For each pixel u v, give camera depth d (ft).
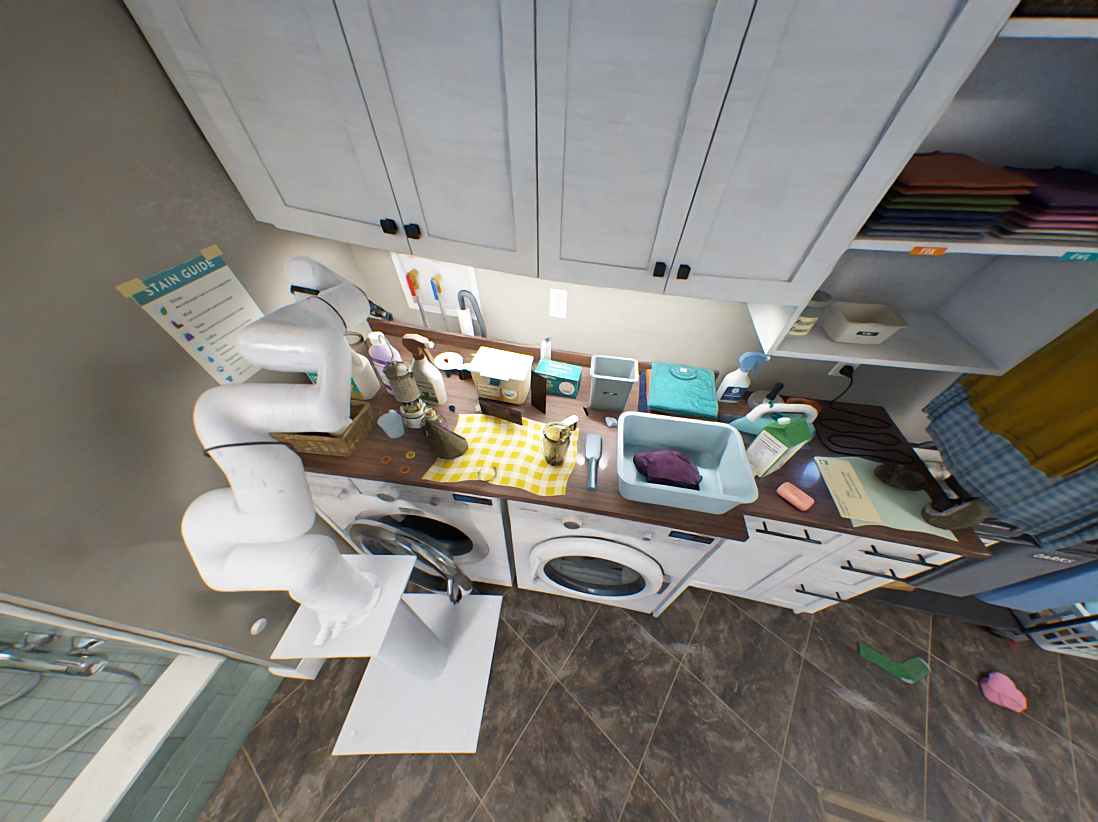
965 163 2.825
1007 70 2.840
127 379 2.681
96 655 3.403
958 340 3.690
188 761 4.072
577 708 4.992
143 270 2.689
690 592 6.075
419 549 3.869
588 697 5.072
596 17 2.137
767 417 4.373
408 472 3.462
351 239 3.216
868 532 3.730
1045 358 3.321
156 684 3.957
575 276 3.108
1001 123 3.021
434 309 4.797
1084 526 3.247
